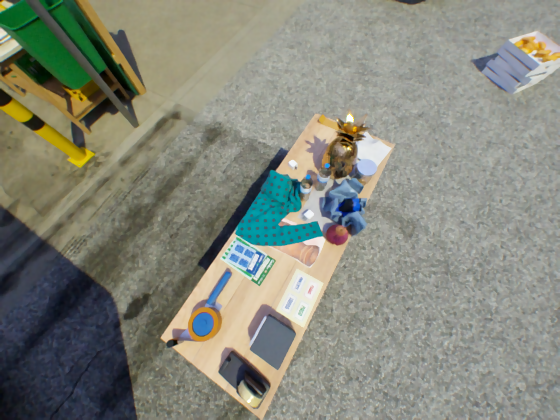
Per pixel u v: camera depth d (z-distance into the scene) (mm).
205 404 1310
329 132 1129
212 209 1811
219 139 2097
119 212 1835
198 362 758
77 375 1394
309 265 864
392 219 1714
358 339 1409
